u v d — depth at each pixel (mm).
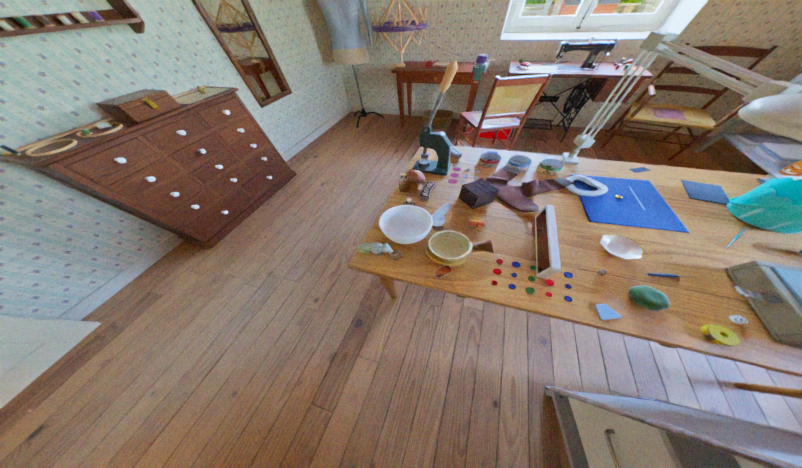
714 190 790
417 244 684
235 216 1682
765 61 1780
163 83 1311
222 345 1128
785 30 1624
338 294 1290
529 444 842
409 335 1122
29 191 1001
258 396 978
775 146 1656
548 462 809
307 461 836
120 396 1000
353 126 2861
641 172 881
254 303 1274
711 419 612
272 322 1196
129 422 936
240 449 866
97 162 985
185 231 1390
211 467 836
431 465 816
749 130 2194
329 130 2809
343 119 3029
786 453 389
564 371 992
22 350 1001
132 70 1186
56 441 905
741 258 604
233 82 1664
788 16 1569
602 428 635
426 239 696
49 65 962
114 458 864
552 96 2302
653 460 497
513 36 2159
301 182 2066
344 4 1889
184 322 1216
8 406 992
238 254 1521
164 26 1251
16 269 1024
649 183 831
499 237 689
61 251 1131
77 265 1194
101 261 1275
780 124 354
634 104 2099
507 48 2133
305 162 2306
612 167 912
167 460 855
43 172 976
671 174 865
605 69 1847
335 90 2786
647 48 625
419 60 2420
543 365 1011
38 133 982
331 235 1603
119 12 1082
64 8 958
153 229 1458
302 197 1914
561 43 1805
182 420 933
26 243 1030
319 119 2659
